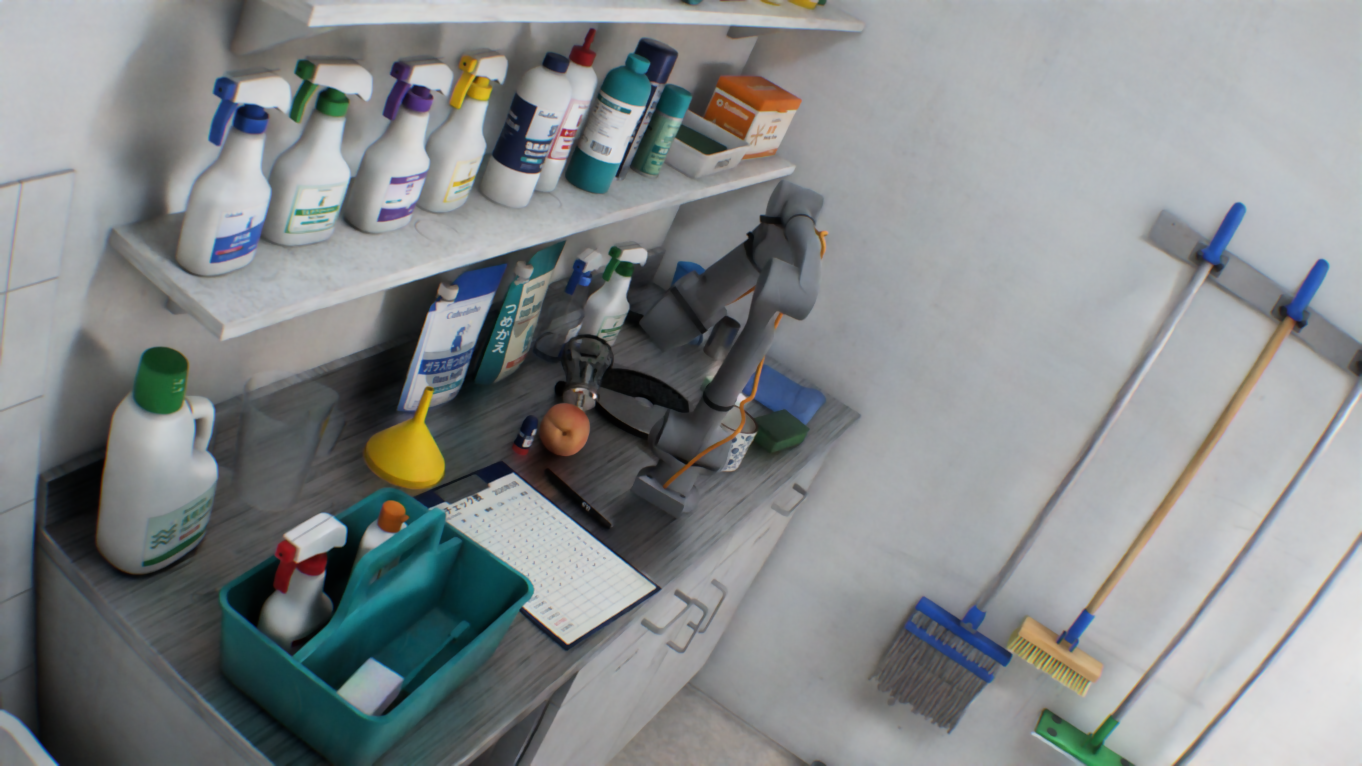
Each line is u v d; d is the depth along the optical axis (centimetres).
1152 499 217.8
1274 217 193.9
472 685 132.5
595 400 192.2
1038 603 233.8
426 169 132.8
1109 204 207.6
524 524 162.4
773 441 208.7
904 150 222.3
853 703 259.6
